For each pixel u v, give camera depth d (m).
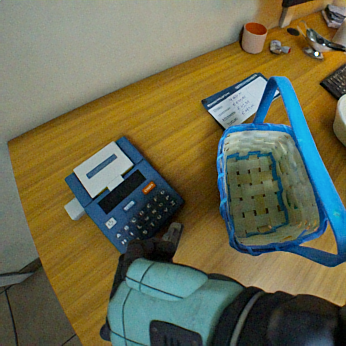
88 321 0.182
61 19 0.252
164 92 0.439
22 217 0.404
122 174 0.282
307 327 0.074
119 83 0.408
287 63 0.625
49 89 0.298
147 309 0.099
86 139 0.329
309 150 0.172
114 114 0.374
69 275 0.207
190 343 0.086
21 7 0.204
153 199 0.271
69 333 0.488
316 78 0.611
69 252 0.224
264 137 0.344
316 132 0.469
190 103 0.437
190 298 0.103
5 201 0.338
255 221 0.308
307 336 0.071
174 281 0.110
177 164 0.345
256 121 0.310
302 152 0.169
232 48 0.608
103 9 0.289
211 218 0.302
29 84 0.267
